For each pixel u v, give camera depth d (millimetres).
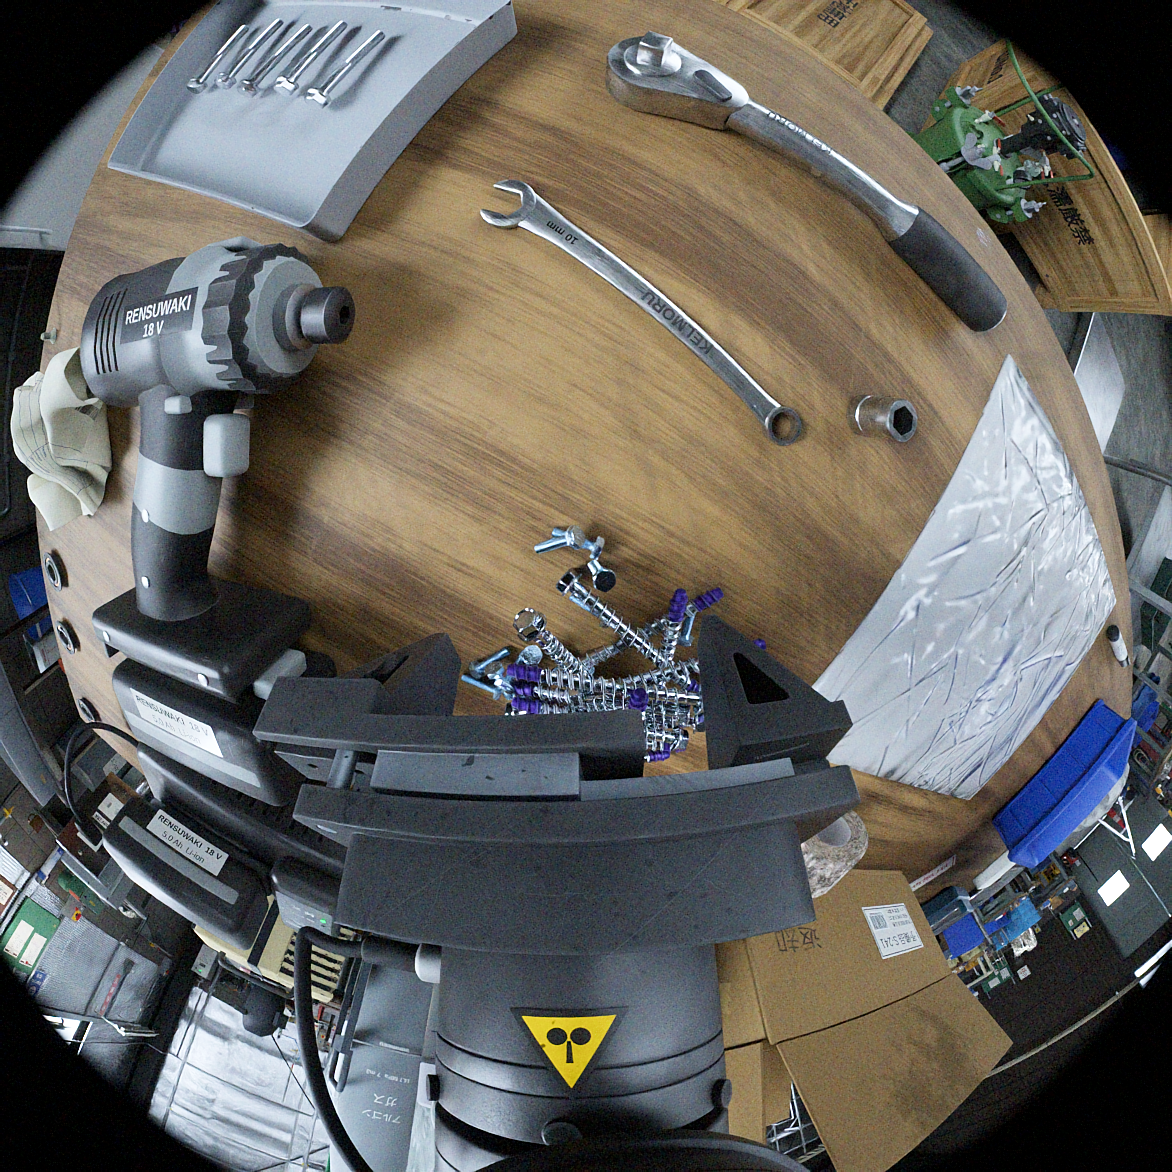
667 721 189
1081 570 183
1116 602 199
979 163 295
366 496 166
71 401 96
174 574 128
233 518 167
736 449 160
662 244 126
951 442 153
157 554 120
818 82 80
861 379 145
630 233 124
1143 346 579
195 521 126
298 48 59
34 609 670
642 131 103
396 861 57
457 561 179
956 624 198
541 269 130
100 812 224
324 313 99
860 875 319
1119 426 786
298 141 91
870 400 136
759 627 194
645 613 190
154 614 126
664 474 164
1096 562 180
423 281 130
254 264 81
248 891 165
